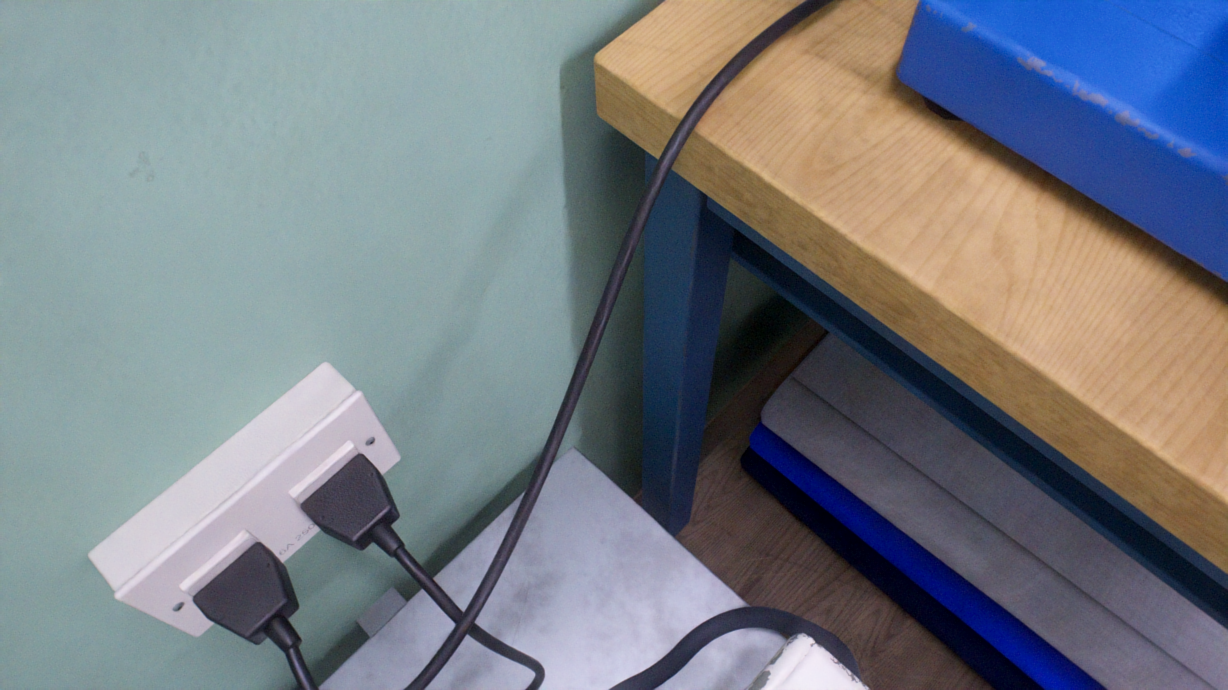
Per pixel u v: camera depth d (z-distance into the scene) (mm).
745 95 364
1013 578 728
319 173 333
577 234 510
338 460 409
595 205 505
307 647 589
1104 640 704
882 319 352
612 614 605
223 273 328
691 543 900
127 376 325
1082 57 302
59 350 296
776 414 803
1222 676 686
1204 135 286
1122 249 326
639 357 714
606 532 631
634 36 380
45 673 398
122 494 362
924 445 777
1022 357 308
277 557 408
